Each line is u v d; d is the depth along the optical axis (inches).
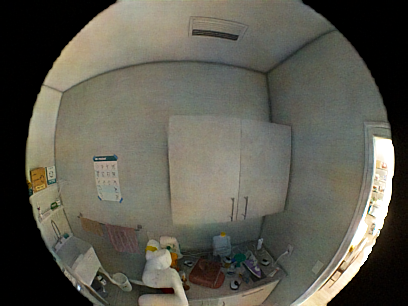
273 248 39.19
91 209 36.99
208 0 10.91
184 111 40.24
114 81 34.04
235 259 31.36
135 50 26.26
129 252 38.17
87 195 36.27
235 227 47.75
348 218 13.59
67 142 31.89
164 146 40.38
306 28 11.74
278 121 41.06
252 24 18.10
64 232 26.95
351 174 14.85
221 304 26.04
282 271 28.95
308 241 24.05
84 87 30.74
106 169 37.29
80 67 20.06
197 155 30.21
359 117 11.32
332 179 20.30
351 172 14.88
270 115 45.34
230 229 47.47
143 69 35.71
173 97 39.09
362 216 9.45
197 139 29.84
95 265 28.49
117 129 36.83
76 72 21.05
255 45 26.99
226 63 39.64
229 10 14.16
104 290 23.21
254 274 30.38
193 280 27.39
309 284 15.84
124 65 32.70
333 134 19.73
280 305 20.69
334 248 14.51
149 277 11.66
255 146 32.37
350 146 15.10
